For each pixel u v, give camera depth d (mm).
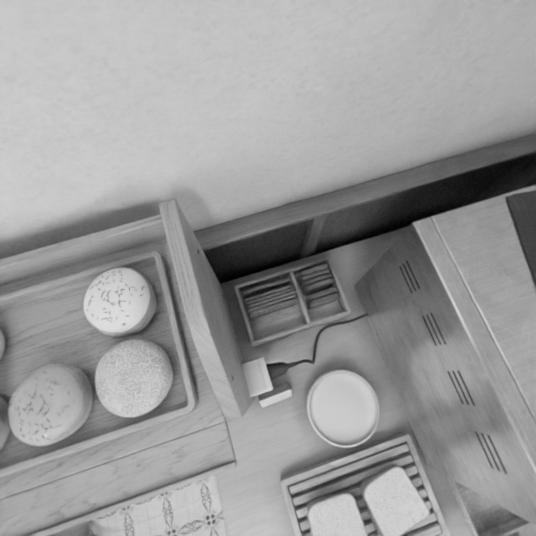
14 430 369
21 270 446
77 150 370
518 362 446
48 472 399
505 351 450
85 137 357
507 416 428
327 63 366
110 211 492
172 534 723
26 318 448
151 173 443
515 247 495
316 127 461
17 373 427
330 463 737
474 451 529
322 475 727
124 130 365
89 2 247
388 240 929
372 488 688
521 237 497
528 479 424
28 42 259
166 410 412
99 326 406
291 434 782
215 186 516
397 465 709
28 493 392
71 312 451
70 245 433
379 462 759
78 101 317
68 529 727
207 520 730
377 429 785
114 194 459
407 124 522
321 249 960
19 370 428
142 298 414
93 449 406
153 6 263
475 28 385
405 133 544
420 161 654
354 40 349
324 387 783
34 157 361
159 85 328
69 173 398
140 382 378
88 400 397
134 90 324
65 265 470
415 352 629
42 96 302
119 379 380
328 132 479
